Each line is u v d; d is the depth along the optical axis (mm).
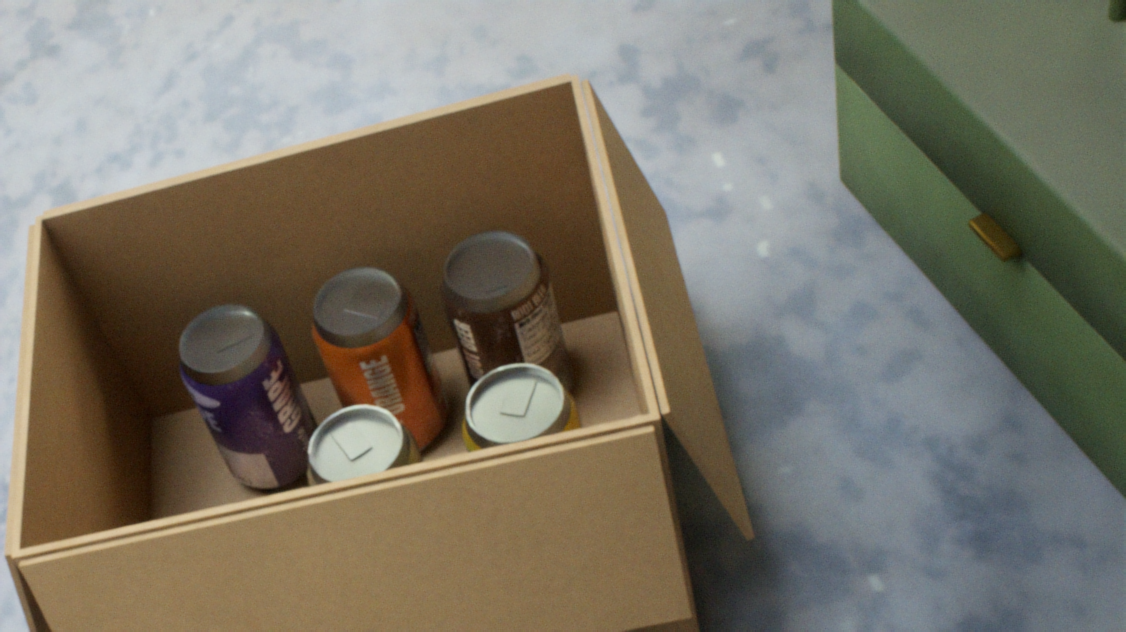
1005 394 965
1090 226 812
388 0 1358
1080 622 871
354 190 998
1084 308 852
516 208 1013
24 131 1403
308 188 996
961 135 900
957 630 889
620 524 816
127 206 1003
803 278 1060
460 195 1004
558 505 811
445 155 979
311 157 977
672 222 1121
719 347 1048
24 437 904
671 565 830
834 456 975
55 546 850
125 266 1042
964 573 907
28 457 899
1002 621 884
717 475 837
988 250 929
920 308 1019
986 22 910
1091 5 894
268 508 826
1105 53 871
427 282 1060
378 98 1289
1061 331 887
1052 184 833
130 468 1081
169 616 867
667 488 825
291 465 1059
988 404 964
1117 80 858
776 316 1048
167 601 861
